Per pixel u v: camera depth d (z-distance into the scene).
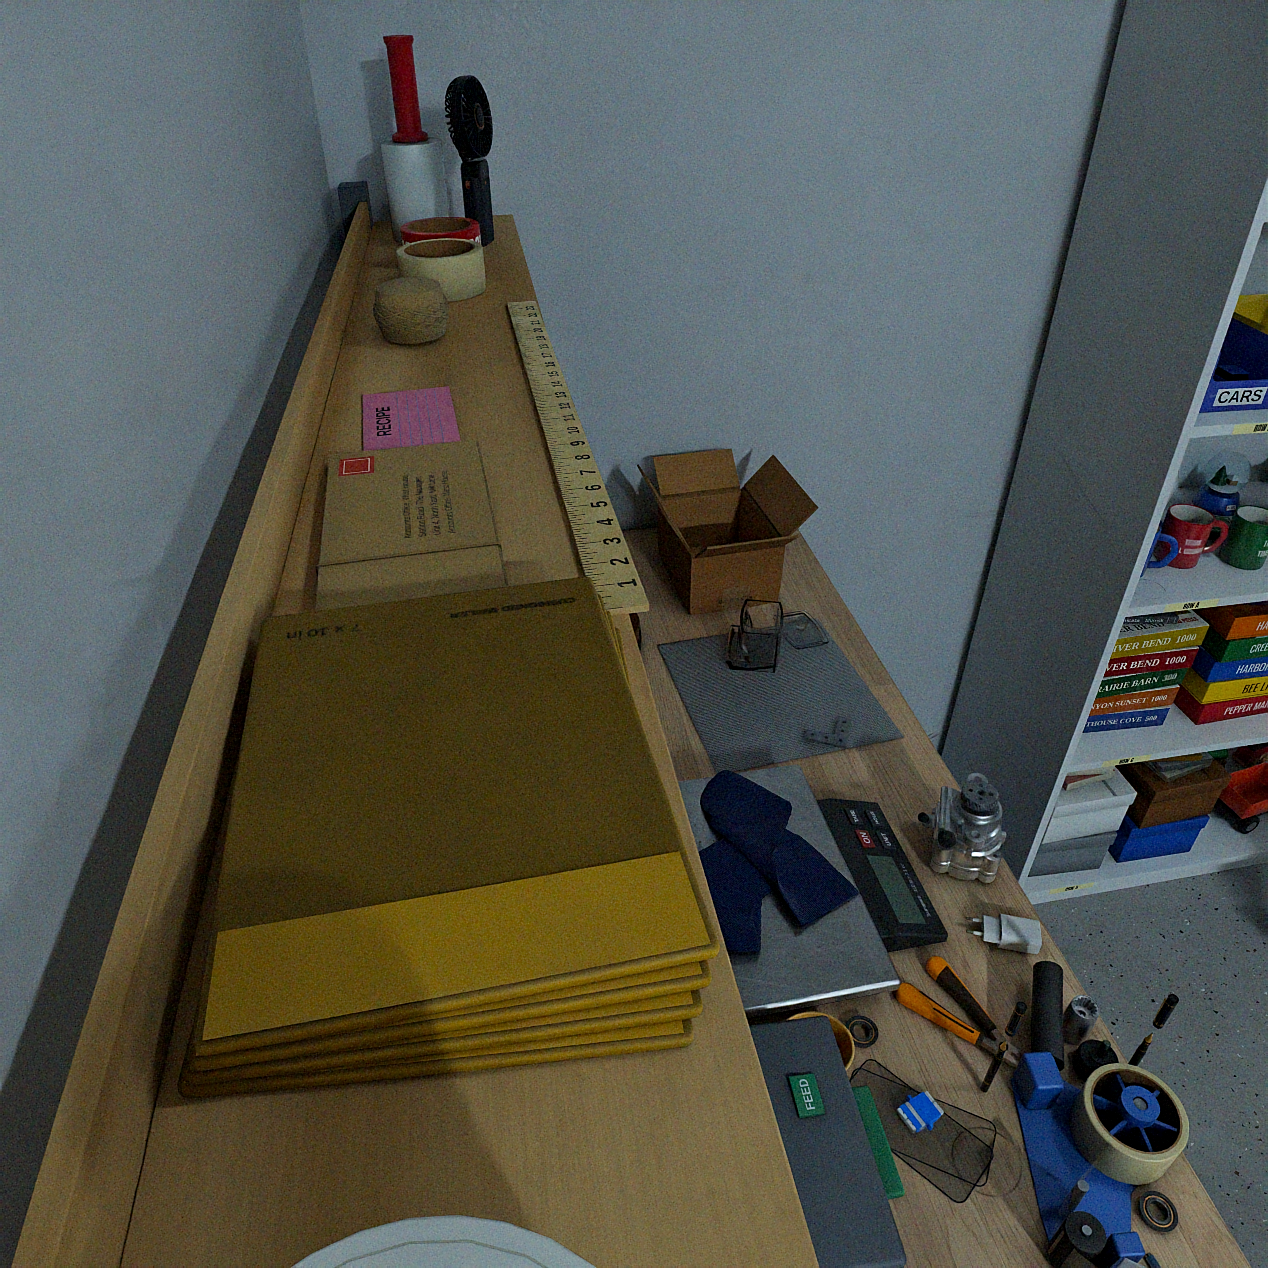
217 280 0.720
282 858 0.358
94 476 0.460
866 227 1.547
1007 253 1.614
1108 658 1.651
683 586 1.573
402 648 0.467
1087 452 1.626
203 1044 0.296
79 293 0.461
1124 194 1.452
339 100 1.311
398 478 0.661
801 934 0.997
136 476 0.517
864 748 1.299
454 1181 0.291
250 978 0.314
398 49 1.145
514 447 0.732
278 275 0.953
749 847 1.074
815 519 1.871
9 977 0.336
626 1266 0.271
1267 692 1.890
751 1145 0.300
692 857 0.398
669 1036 0.323
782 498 1.579
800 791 1.169
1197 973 2.007
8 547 0.370
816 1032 0.783
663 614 1.566
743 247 1.533
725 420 1.711
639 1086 0.316
